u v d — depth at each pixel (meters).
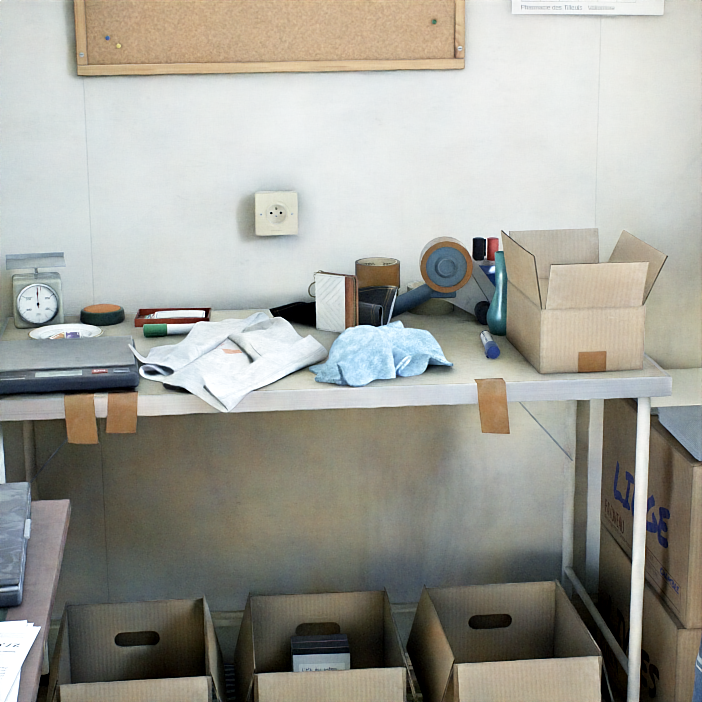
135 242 3.217
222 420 3.323
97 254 3.215
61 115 3.142
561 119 3.240
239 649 3.041
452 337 3.007
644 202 3.298
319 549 3.413
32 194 3.174
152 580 3.393
